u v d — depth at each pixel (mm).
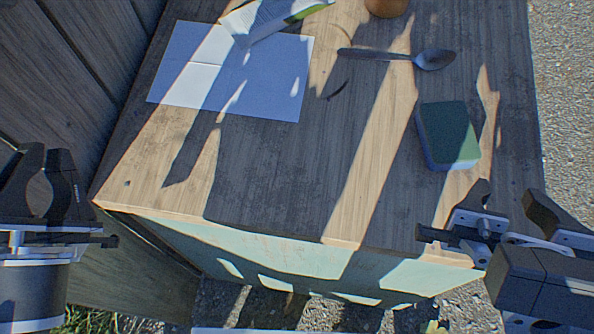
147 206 538
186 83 623
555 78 1662
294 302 1292
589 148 1521
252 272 1014
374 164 560
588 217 1405
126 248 730
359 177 552
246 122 592
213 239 733
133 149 575
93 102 567
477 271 615
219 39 660
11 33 411
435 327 1250
